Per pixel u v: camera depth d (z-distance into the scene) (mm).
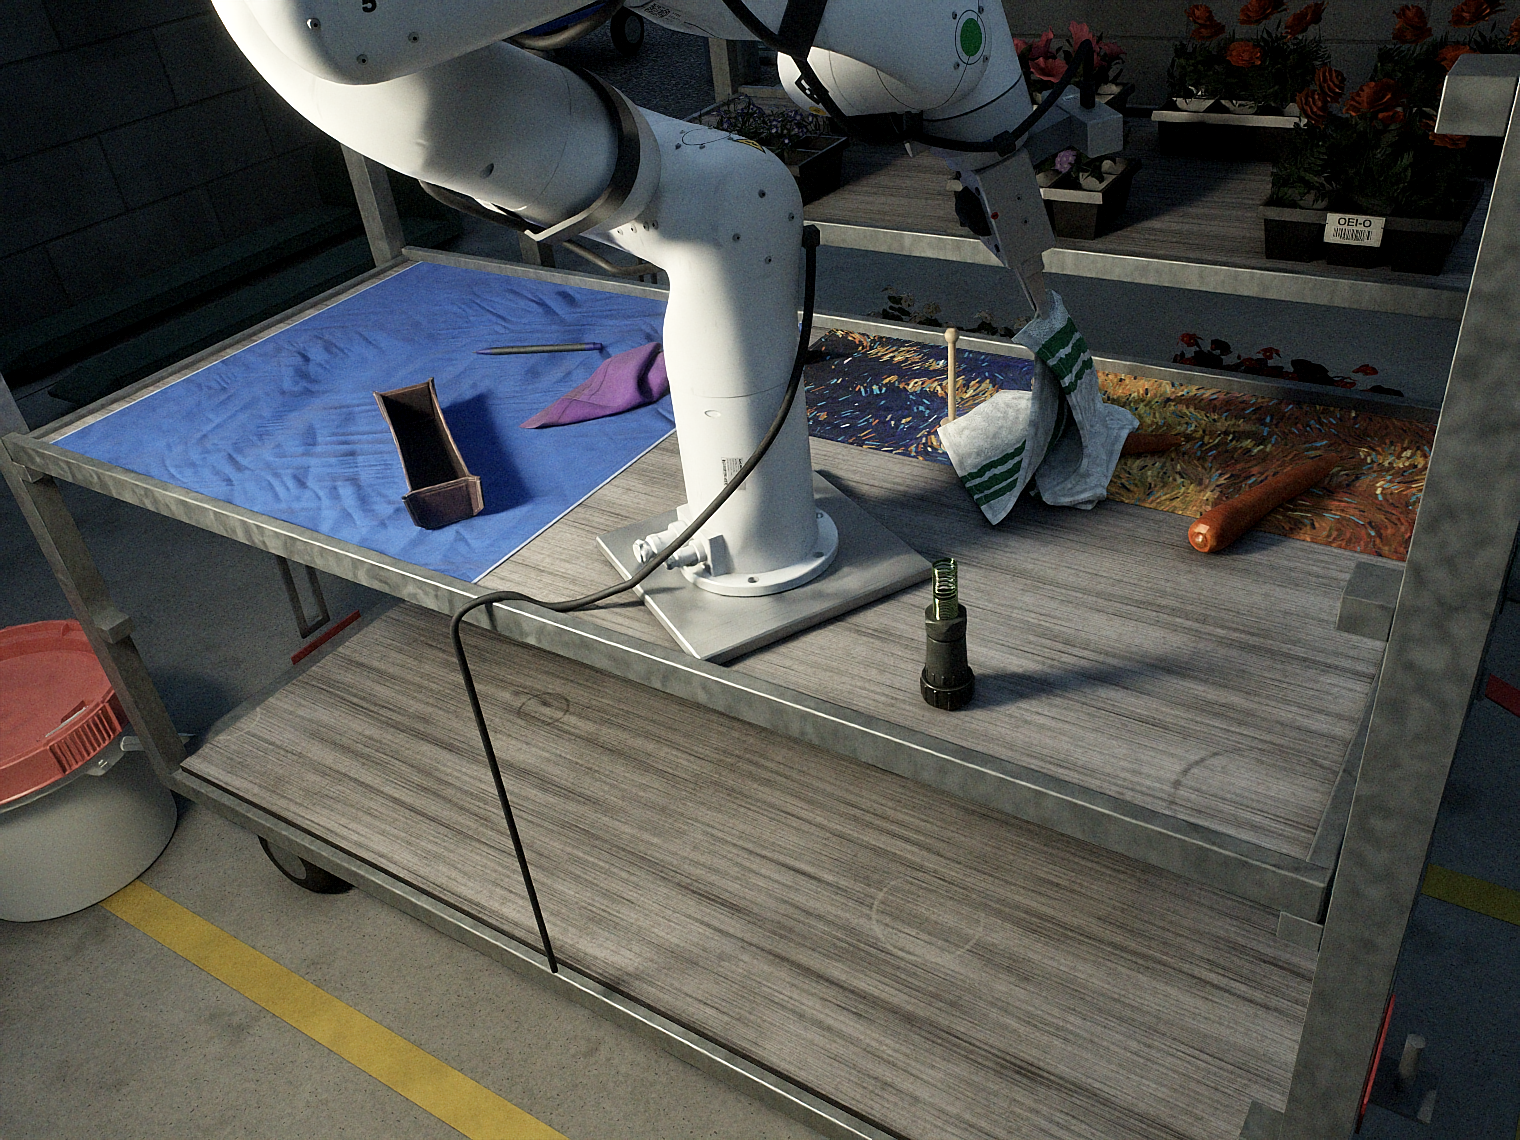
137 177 3488
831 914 1246
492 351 1351
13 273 3277
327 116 652
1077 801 716
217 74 3613
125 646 1452
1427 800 590
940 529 988
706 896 1281
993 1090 1074
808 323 842
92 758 1527
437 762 1494
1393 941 645
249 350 1438
